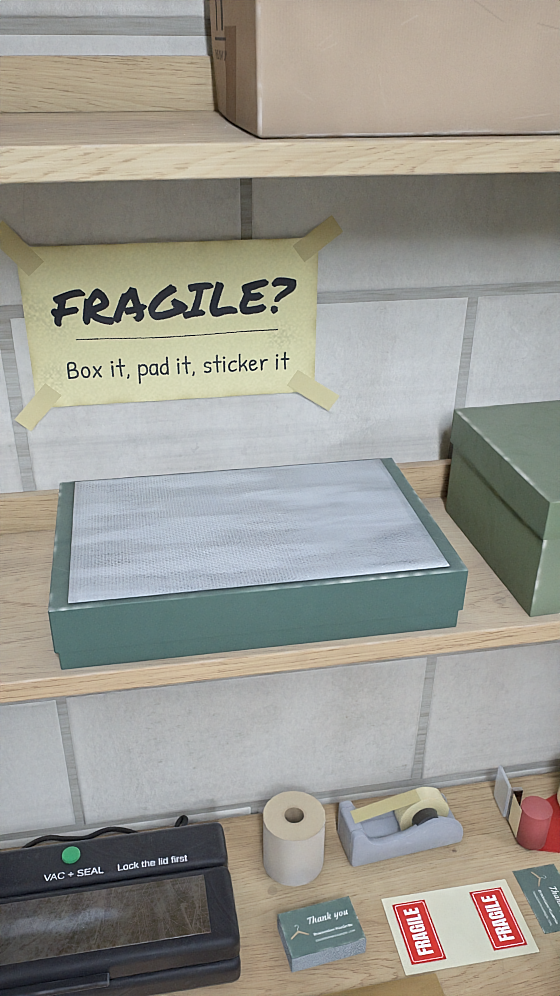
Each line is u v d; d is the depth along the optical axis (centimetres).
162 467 86.4
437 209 78.6
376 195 77.0
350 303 81.6
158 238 75.5
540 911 99.0
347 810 105.0
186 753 105.9
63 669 66.1
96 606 63.6
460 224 79.7
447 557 69.7
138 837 98.0
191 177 49.7
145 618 64.8
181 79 67.5
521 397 89.8
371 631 69.8
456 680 108.2
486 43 50.4
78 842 97.4
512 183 78.7
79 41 67.2
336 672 103.9
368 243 79.0
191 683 100.9
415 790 105.8
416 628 70.5
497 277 82.9
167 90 67.7
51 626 63.7
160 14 67.2
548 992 90.6
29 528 84.2
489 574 78.3
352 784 113.9
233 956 88.0
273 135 50.5
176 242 75.6
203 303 78.6
